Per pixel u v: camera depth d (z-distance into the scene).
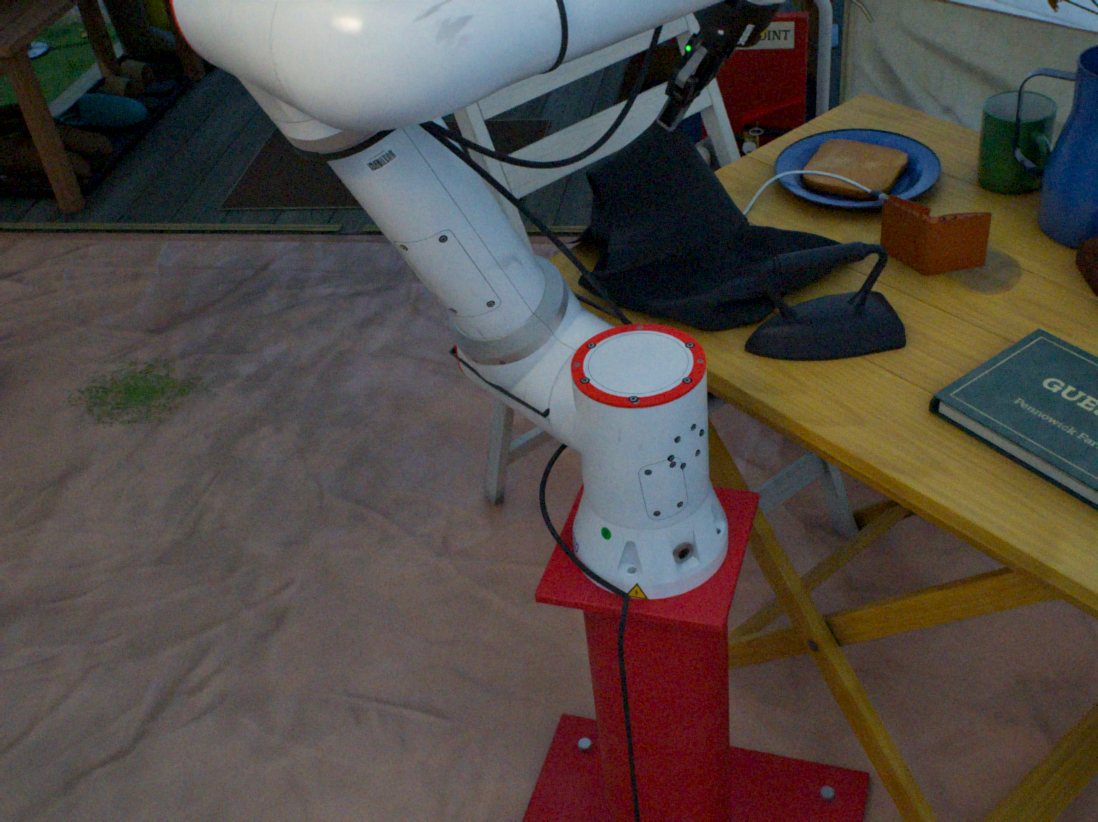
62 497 2.275
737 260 1.338
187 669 1.923
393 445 2.306
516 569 2.028
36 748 1.829
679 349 1.054
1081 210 1.318
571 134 1.647
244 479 2.267
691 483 1.074
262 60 0.776
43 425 2.453
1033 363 1.170
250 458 2.313
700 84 1.209
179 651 1.954
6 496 2.291
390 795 1.712
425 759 1.753
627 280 1.339
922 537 2.001
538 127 3.282
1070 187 1.317
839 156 1.522
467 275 1.007
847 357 1.236
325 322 2.651
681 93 1.190
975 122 2.342
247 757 1.783
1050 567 1.000
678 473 1.056
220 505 2.217
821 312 1.241
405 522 2.138
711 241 1.303
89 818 1.726
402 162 0.909
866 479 1.175
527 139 3.232
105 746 1.821
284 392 2.466
